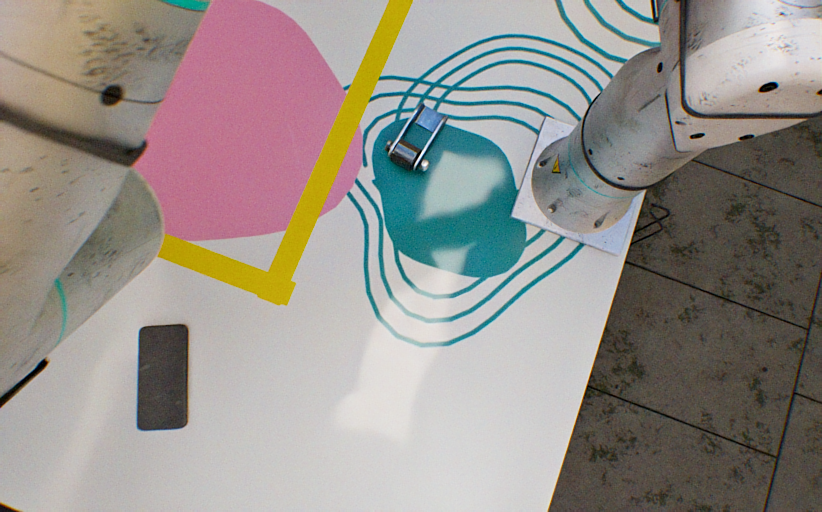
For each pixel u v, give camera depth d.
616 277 0.732
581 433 1.393
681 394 1.413
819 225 1.497
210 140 0.767
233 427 0.695
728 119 0.379
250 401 0.701
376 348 0.714
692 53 0.361
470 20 0.802
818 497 1.365
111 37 0.134
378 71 0.786
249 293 0.727
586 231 0.724
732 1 0.339
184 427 0.695
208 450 0.690
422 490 0.682
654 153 0.484
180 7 0.146
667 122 0.431
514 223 0.746
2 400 0.217
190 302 0.724
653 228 1.493
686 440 1.391
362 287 0.729
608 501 1.363
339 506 0.678
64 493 0.679
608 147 0.526
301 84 0.783
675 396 1.412
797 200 1.510
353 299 0.726
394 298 0.726
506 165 0.761
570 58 0.791
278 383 0.706
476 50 0.793
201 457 0.688
